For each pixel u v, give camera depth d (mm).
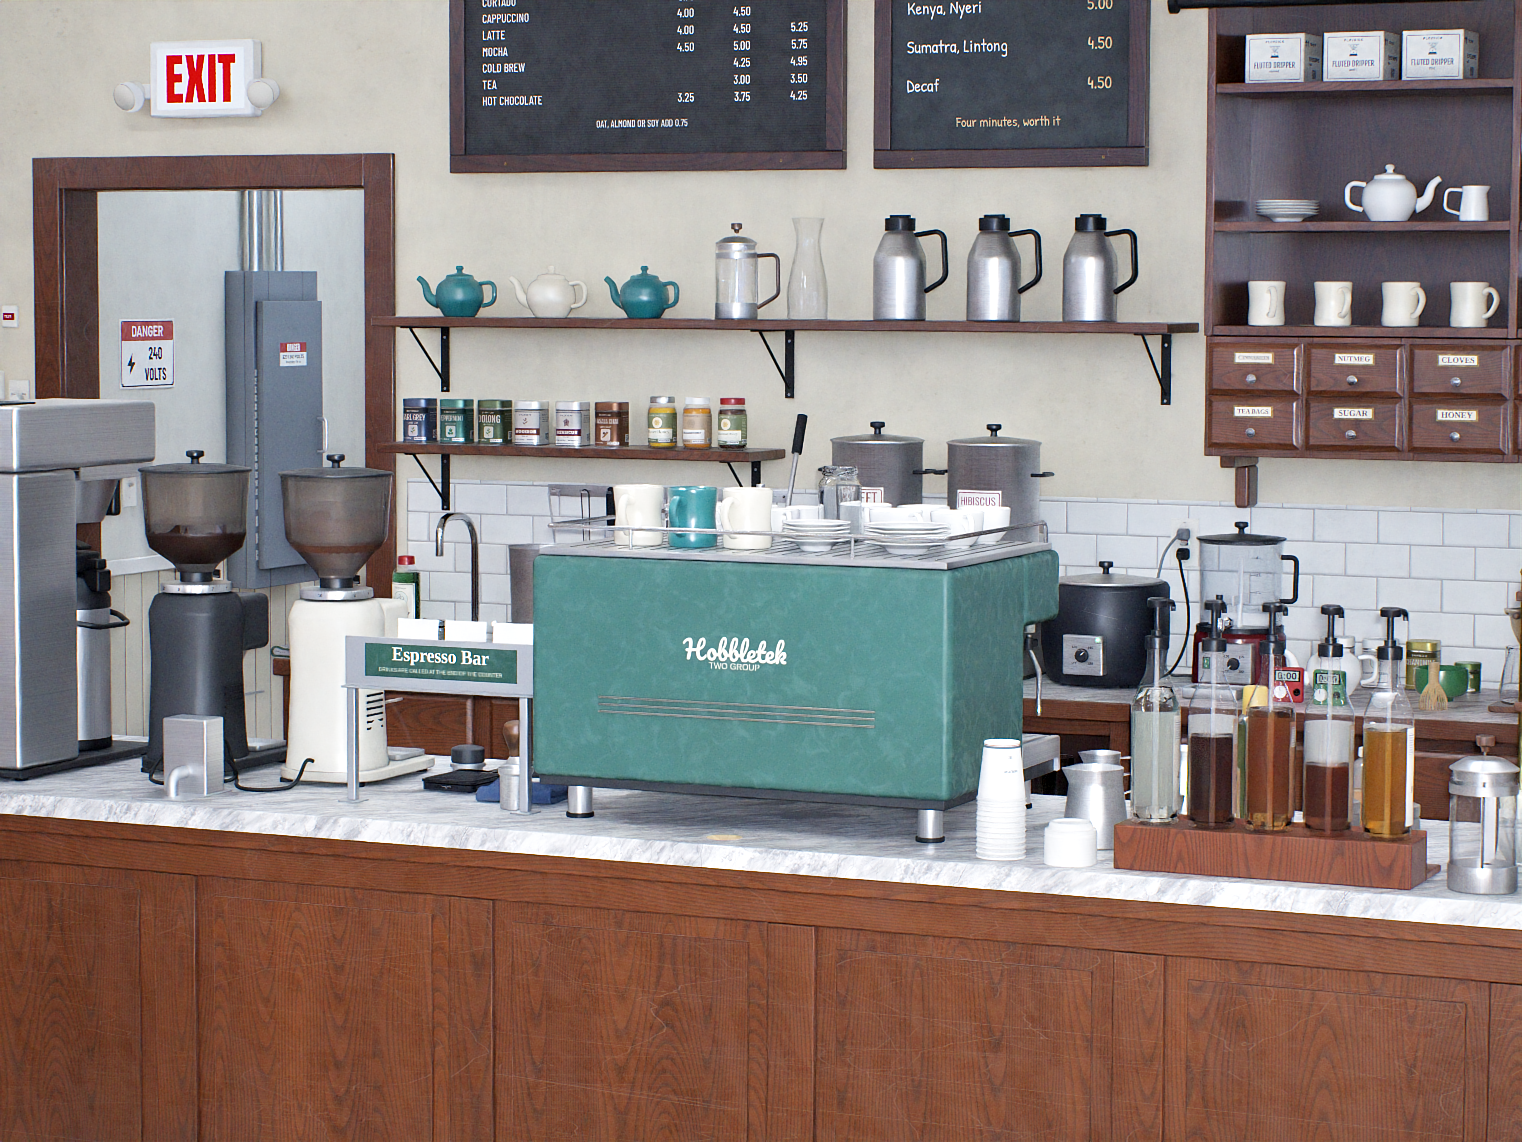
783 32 8801
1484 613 8245
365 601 6506
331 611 6464
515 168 9123
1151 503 8552
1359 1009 5431
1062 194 8584
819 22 8761
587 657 6032
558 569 6042
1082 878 5575
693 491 6048
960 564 5823
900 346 8782
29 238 9800
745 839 5888
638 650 5992
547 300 8957
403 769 6587
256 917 6223
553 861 5957
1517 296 7864
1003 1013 5668
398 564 9403
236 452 10770
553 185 9136
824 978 5797
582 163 9045
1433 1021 5386
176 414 10536
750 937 5845
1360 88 7974
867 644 5822
